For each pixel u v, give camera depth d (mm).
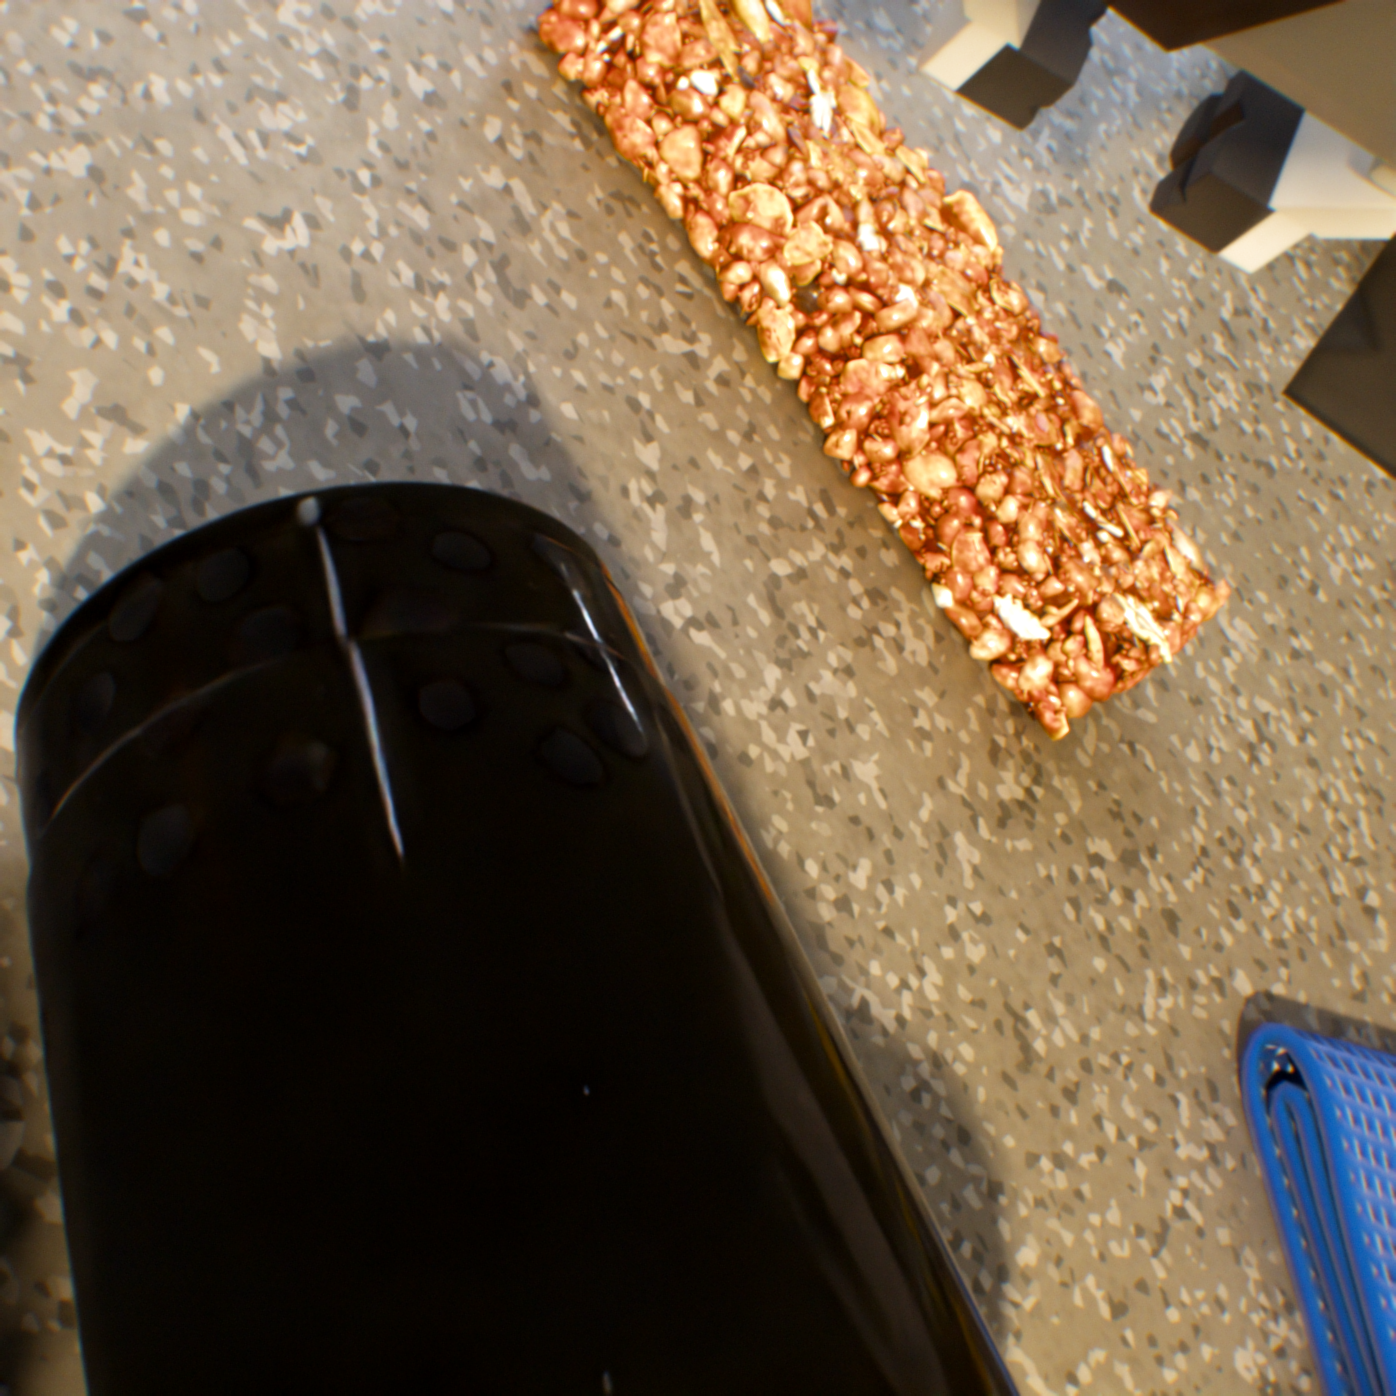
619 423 446
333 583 305
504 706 298
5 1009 328
